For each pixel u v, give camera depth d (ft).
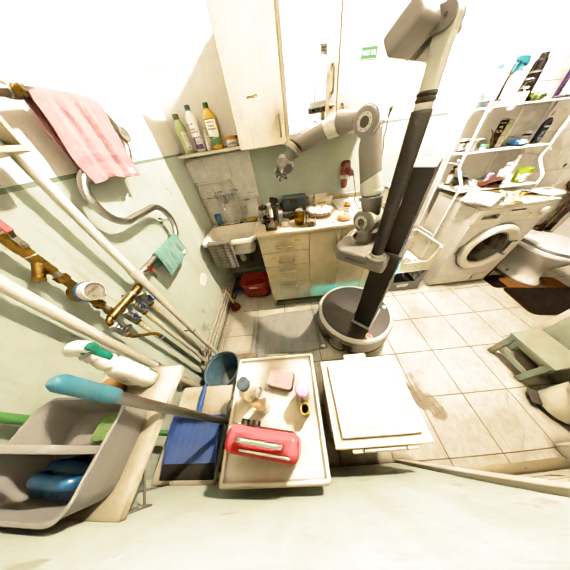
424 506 0.976
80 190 1.833
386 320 4.007
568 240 4.554
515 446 2.771
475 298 5.106
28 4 1.640
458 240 4.470
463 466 2.695
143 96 3.145
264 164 4.449
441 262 5.077
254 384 1.660
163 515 1.059
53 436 1.226
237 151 4.200
